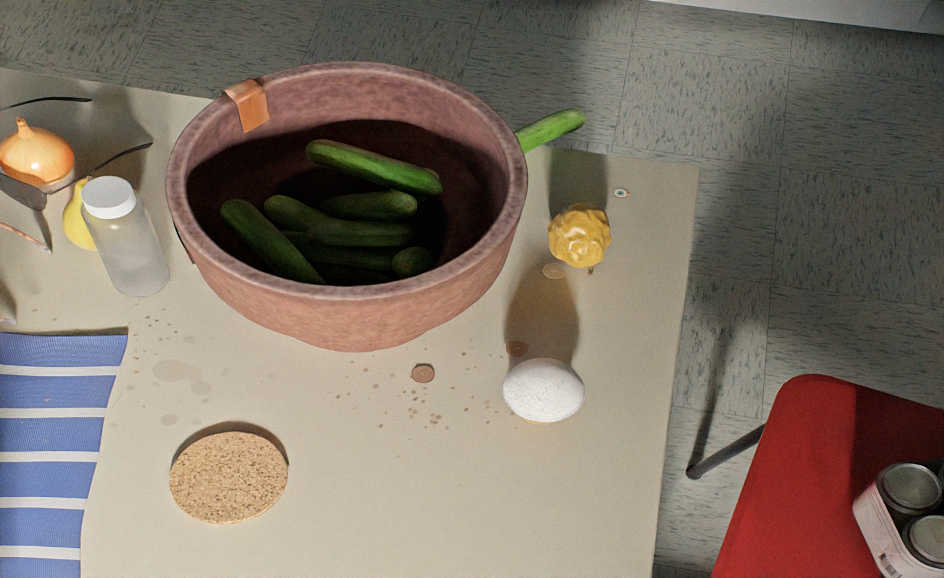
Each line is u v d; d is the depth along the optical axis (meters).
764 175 2.278
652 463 1.118
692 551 1.831
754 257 2.163
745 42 2.486
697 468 1.865
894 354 2.053
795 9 2.449
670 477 1.901
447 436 1.126
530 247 1.260
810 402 1.488
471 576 1.048
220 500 1.074
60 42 2.410
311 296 0.973
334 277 1.183
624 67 2.432
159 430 1.119
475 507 1.085
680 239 1.274
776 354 2.044
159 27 2.446
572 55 2.447
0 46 2.396
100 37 2.423
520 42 2.463
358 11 2.498
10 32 2.419
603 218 1.209
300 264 1.065
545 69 2.421
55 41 2.411
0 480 1.084
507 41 2.464
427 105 1.142
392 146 1.194
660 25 2.507
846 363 2.038
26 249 1.234
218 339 1.179
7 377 1.144
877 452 1.451
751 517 1.395
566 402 1.097
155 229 1.255
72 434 1.112
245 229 1.078
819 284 2.133
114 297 1.204
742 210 2.226
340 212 1.174
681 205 1.301
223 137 1.111
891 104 2.396
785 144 2.325
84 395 1.137
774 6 2.450
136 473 1.093
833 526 1.393
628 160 1.336
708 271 2.141
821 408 1.484
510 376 1.114
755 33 2.502
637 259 1.256
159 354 1.167
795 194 2.253
